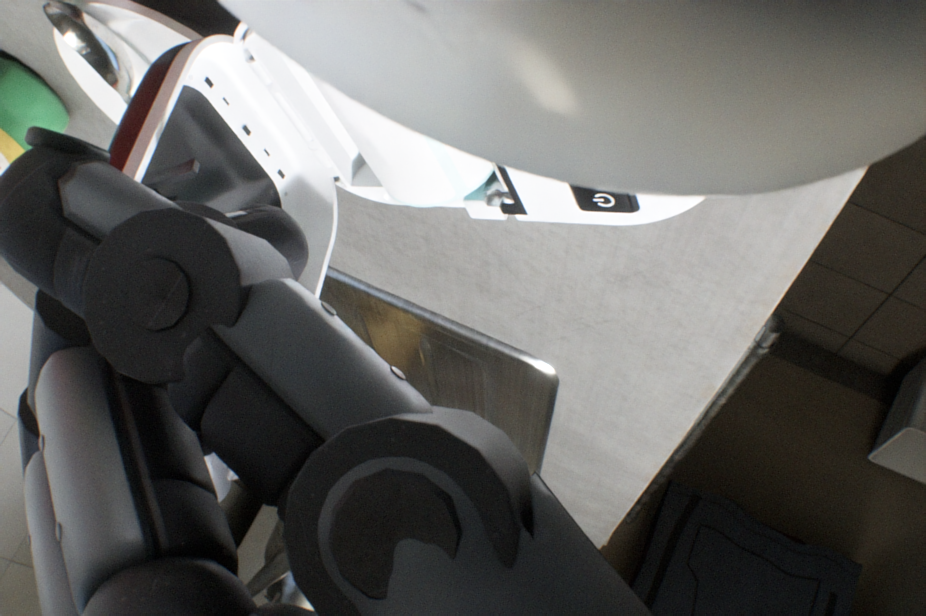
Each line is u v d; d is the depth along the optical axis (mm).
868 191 1563
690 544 1861
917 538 1929
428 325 474
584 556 86
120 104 373
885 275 1753
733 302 310
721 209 265
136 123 210
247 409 87
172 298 90
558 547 84
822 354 2129
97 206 95
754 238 270
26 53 416
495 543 81
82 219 94
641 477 548
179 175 203
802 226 252
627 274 330
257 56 231
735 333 329
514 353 452
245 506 1673
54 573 108
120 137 210
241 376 88
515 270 373
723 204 263
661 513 1901
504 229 345
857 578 1804
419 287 442
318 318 93
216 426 89
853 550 1932
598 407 472
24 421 124
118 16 308
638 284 332
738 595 1810
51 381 104
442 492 81
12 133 423
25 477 123
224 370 88
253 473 89
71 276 94
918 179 1466
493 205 253
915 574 1896
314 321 92
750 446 2051
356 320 544
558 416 518
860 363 2106
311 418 86
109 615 82
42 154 98
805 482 2006
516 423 563
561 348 424
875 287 1807
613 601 83
